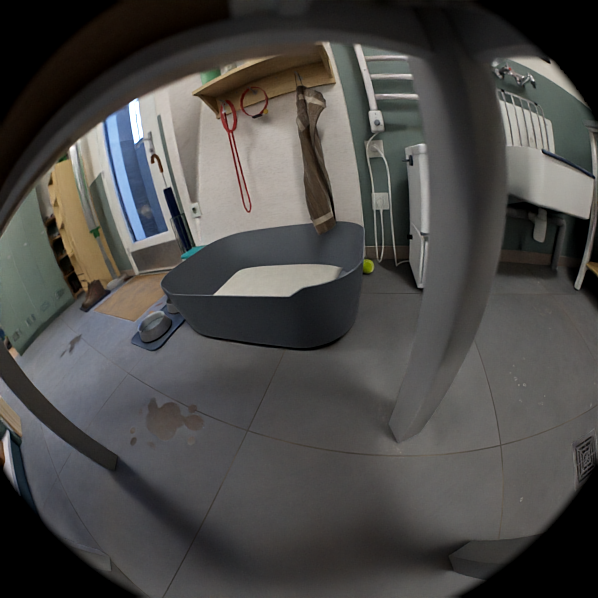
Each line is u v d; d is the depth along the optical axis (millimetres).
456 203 126
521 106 301
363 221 987
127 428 429
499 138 81
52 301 1421
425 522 174
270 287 758
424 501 214
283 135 768
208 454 382
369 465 319
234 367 623
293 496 288
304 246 1003
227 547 182
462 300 150
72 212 1248
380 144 748
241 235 1074
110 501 202
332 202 821
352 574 116
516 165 407
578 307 353
